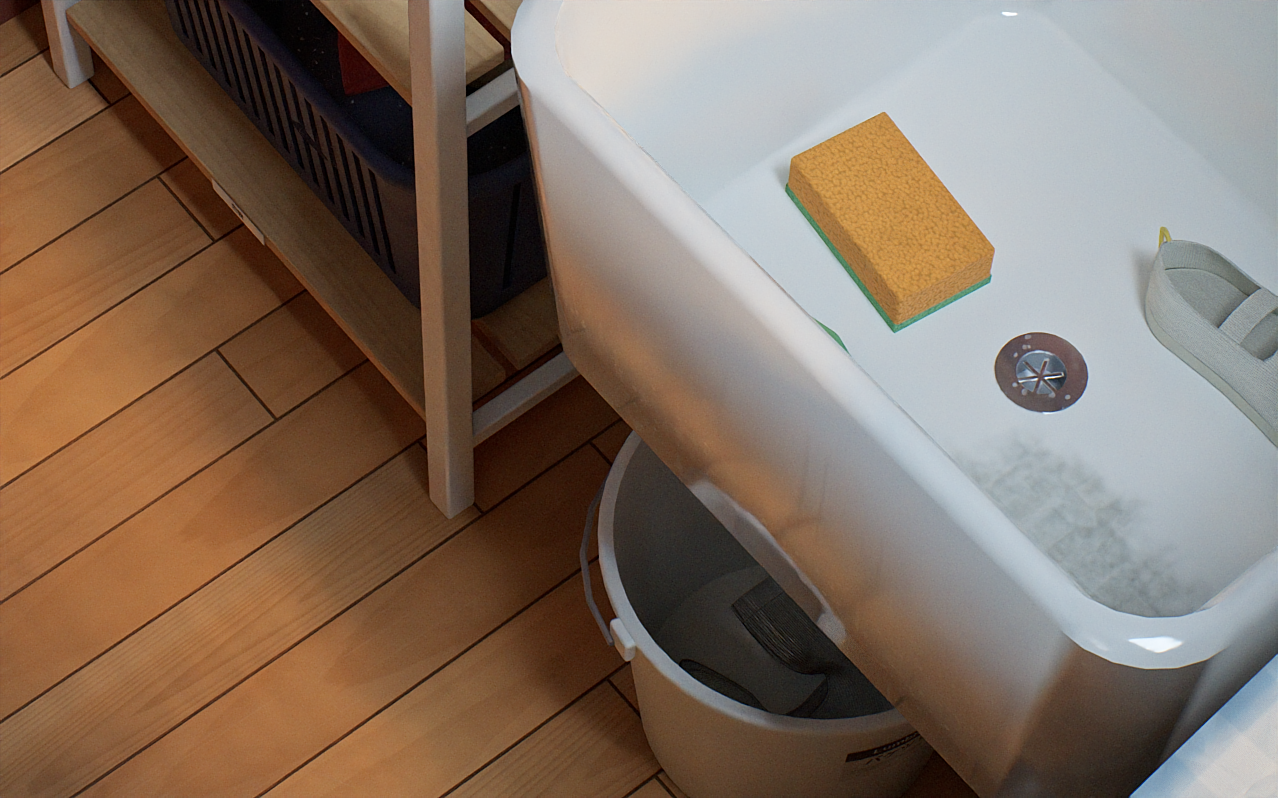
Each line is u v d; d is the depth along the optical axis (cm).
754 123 184.3
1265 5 176.2
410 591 223.5
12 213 242.6
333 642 221.2
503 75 193.6
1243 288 180.3
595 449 230.2
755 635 220.5
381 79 218.1
